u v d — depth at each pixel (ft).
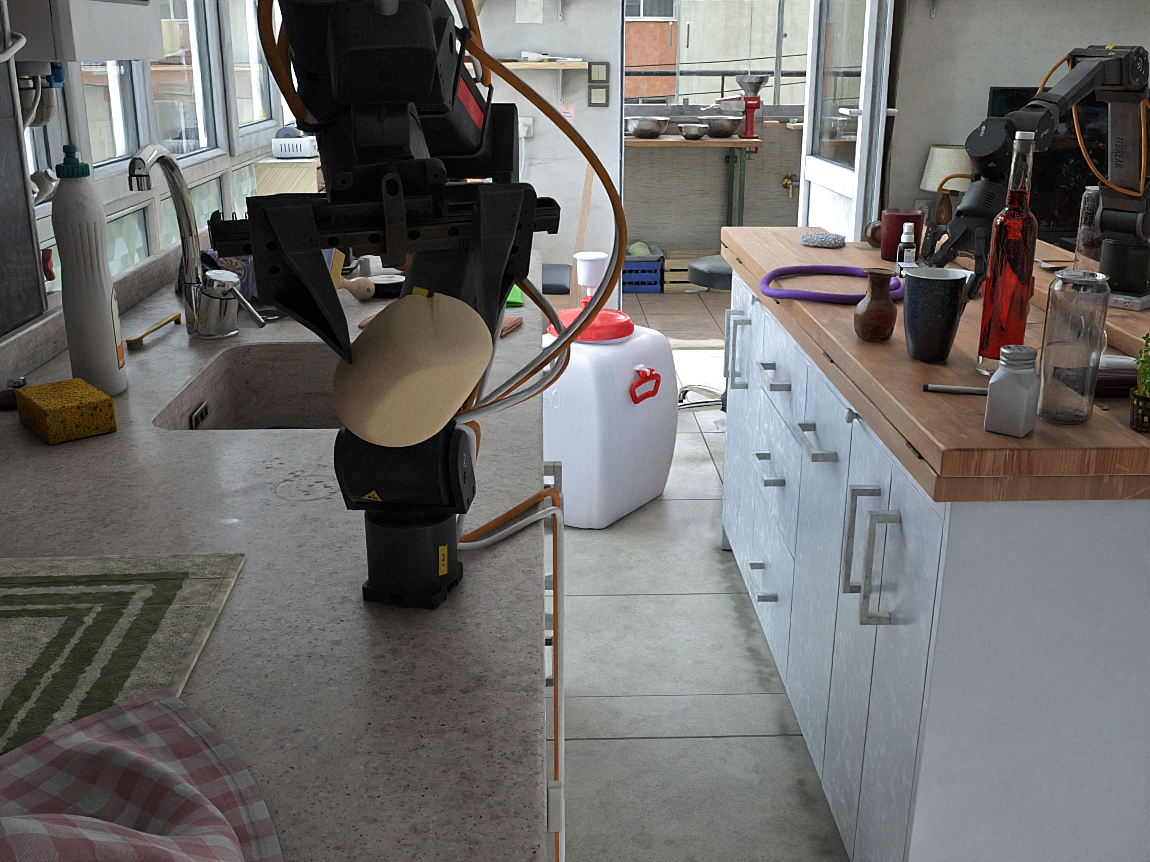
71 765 1.870
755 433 8.120
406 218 1.851
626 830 6.261
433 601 2.459
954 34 14.631
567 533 10.105
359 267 5.748
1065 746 4.563
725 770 6.784
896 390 4.725
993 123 5.169
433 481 2.301
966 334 5.649
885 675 5.042
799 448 6.723
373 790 1.865
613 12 14.434
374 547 2.456
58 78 5.334
